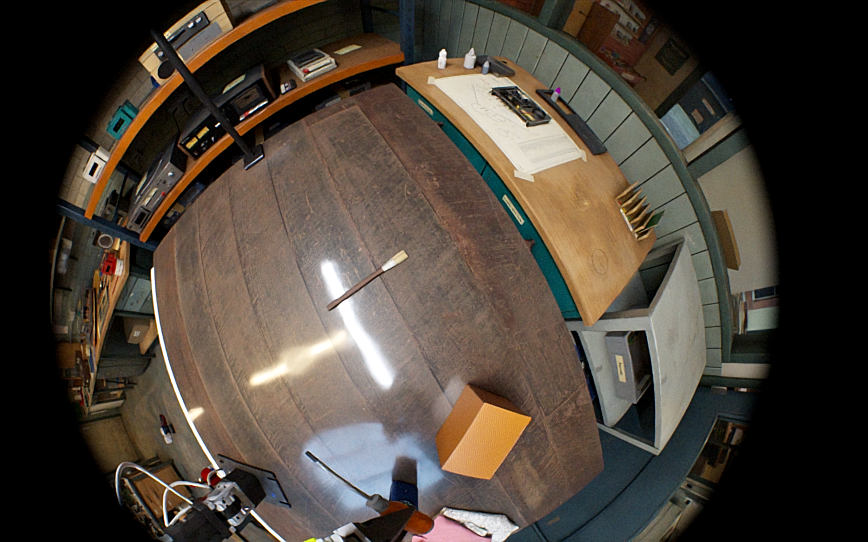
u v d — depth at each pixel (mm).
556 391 366
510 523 287
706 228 222
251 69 445
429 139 442
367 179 424
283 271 395
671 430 228
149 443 867
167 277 388
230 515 152
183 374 350
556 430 351
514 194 470
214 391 350
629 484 264
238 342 372
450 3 470
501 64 526
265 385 361
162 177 418
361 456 344
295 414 354
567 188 455
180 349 360
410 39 532
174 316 373
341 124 450
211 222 412
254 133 804
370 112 456
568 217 442
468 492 330
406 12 387
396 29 725
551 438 348
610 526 166
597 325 472
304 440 345
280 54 577
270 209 414
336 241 404
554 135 484
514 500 321
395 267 398
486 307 390
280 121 810
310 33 544
